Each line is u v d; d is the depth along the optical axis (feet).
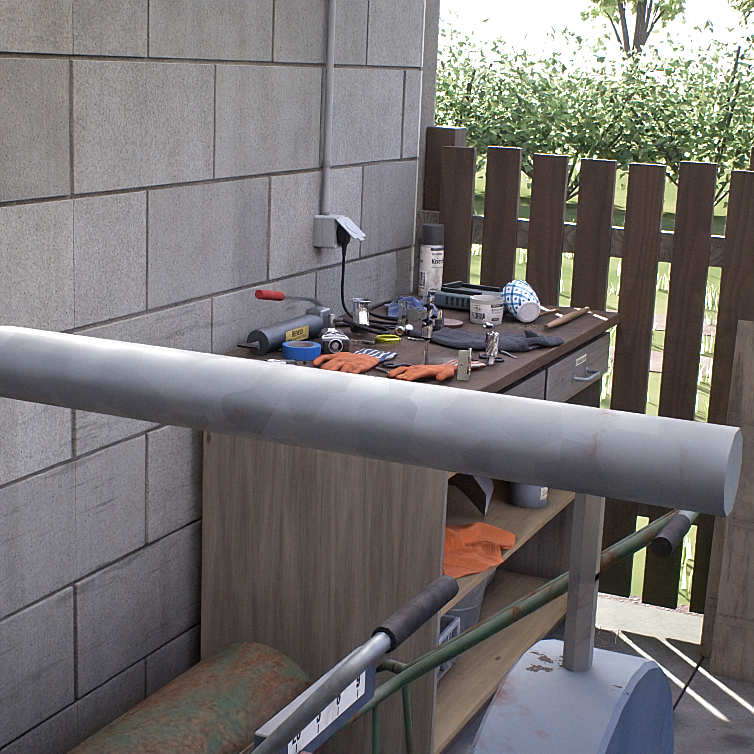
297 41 10.707
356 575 9.618
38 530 8.530
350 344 10.535
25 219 8.039
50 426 8.503
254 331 9.977
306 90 10.936
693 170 12.054
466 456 1.172
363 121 11.959
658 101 52.498
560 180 12.560
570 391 11.446
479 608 11.780
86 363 1.321
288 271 11.041
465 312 12.109
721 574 11.817
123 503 9.343
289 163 10.835
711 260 12.198
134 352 1.314
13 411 8.162
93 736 8.344
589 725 1.124
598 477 1.127
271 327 10.097
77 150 8.386
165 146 9.238
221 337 10.228
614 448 1.117
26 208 8.035
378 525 9.473
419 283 12.878
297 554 9.786
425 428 1.181
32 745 8.755
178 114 9.330
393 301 11.921
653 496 1.115
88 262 8.642
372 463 9.404
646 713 1.236
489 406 1.171
